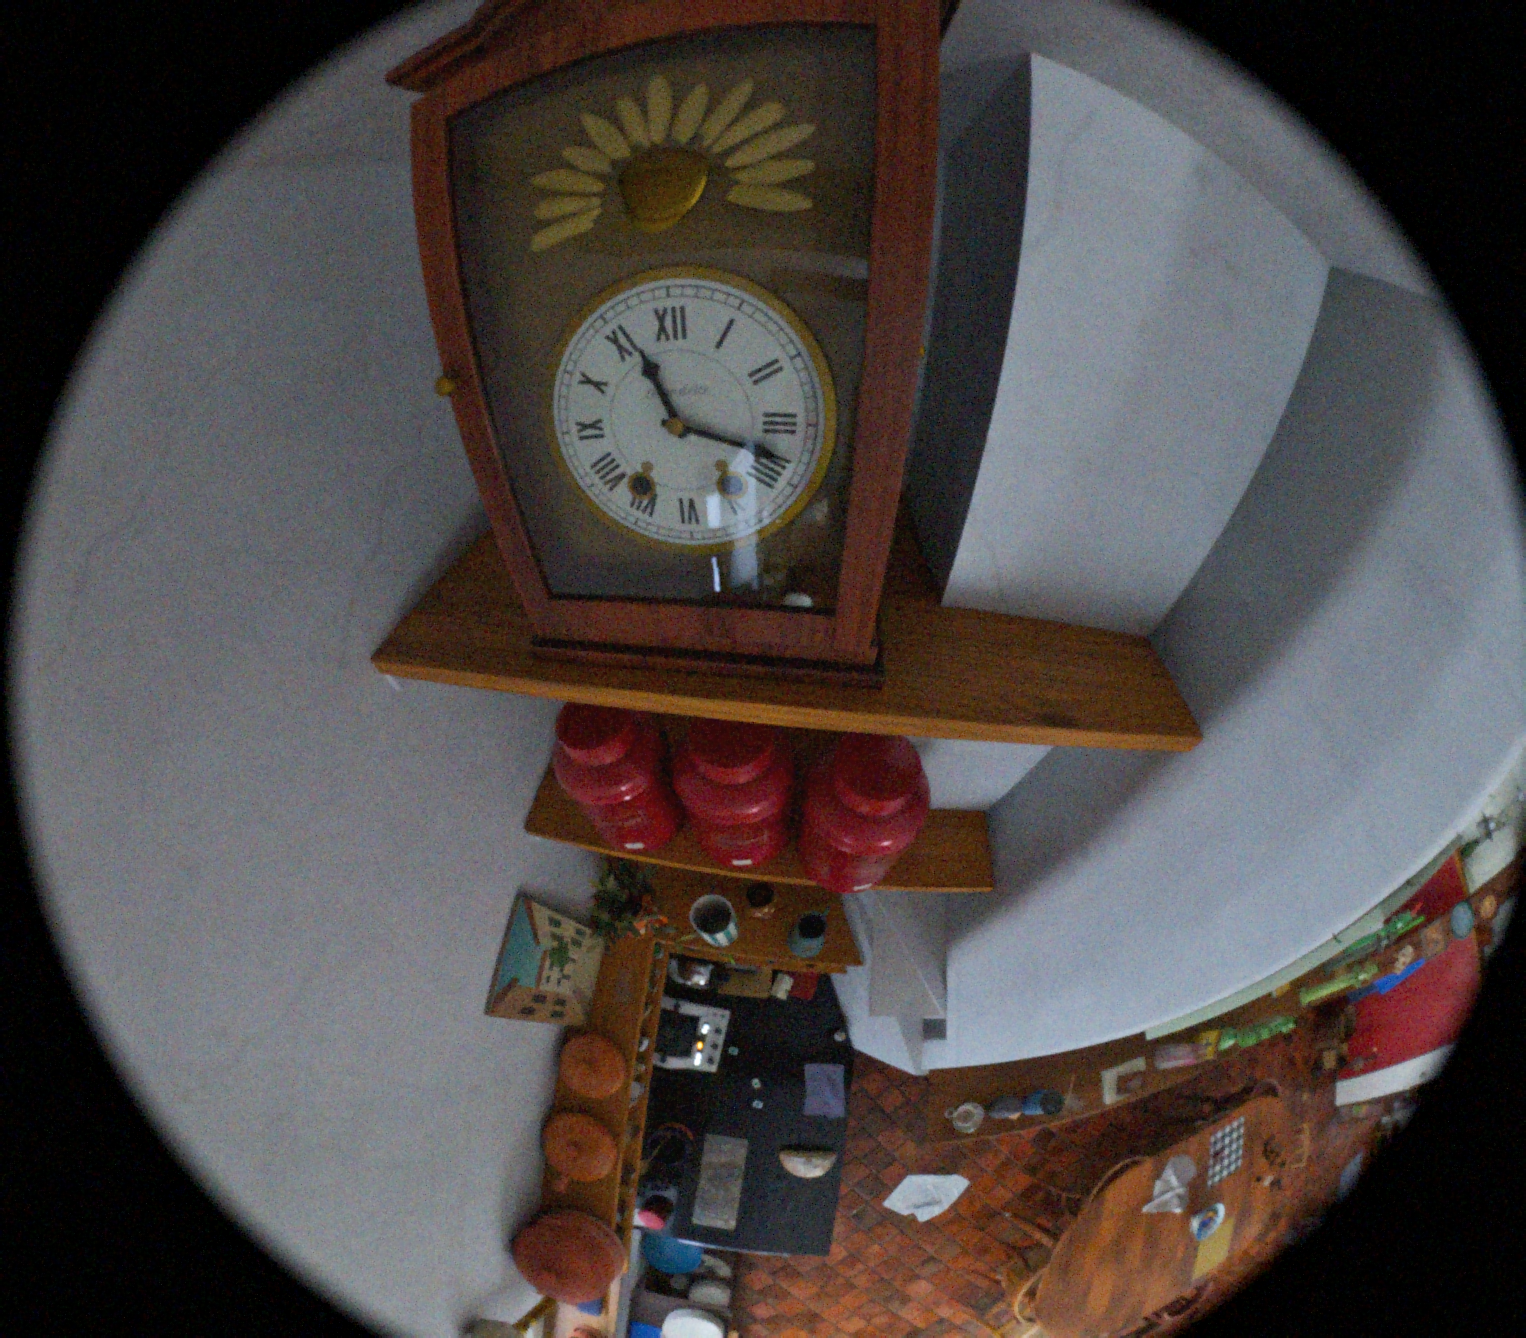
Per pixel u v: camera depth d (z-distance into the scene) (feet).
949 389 1.532
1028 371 0.977
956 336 1.370
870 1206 4.203
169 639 0.469
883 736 2.077
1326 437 0.534
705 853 2.727
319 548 1.106
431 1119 1.164
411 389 1.371
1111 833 1.638
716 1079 4.509
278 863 0.878
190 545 0.507
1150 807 1.428
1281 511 0.818
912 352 0.660
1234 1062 4.229
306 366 0.759
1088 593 1.512
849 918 3.952
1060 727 1.246
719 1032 4.837
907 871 2.647
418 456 1.560
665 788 2.446
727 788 2.066
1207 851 1.056
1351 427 0.412
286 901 0.871
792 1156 3.520
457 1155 1.184
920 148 0.352
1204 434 0.912
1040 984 1.764
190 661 0.563
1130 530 1.269
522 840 2.770
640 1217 2.641
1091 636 1.571
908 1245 3.380
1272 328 0.512
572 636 1.388
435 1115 1.209
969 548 1.475
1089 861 1.738
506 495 0.971
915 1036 2.787
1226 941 0.823
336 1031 0.877
